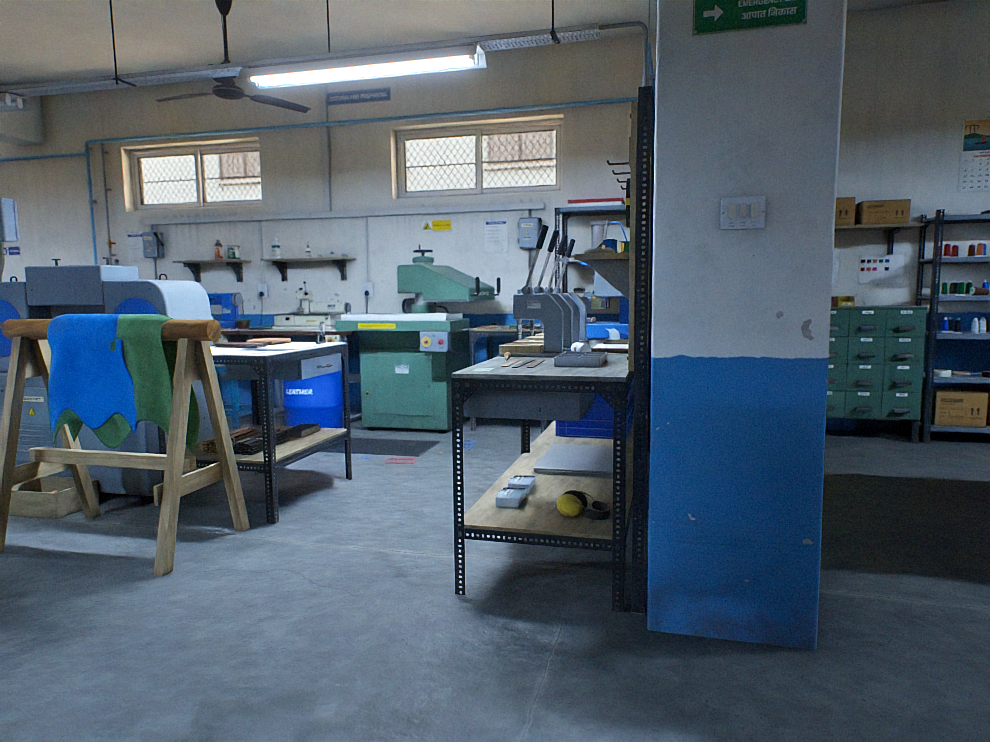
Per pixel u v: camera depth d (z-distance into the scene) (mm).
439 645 2090
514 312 2943
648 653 2033
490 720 1723
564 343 3166
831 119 1875
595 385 2232
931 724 1697
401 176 6007
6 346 3745
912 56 4834
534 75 5510
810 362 1961
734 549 2075
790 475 2010
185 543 2976
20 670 1984
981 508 3347
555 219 5210
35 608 2376
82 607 2377
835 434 5076
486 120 5653
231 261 6184
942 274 4938
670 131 1984
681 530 2109
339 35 5230
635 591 2274
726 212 1943
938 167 4870
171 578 2610
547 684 1877
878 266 5033
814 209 1912
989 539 2935
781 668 1948
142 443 3477
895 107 4895
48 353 3077
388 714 1752
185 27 5059
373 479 3966
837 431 5182
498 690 1851
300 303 5919
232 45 5425
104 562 2776
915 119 4872
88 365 2884
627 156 5398
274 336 6100
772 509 2034
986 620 2223
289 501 3561
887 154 4941
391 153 5894
